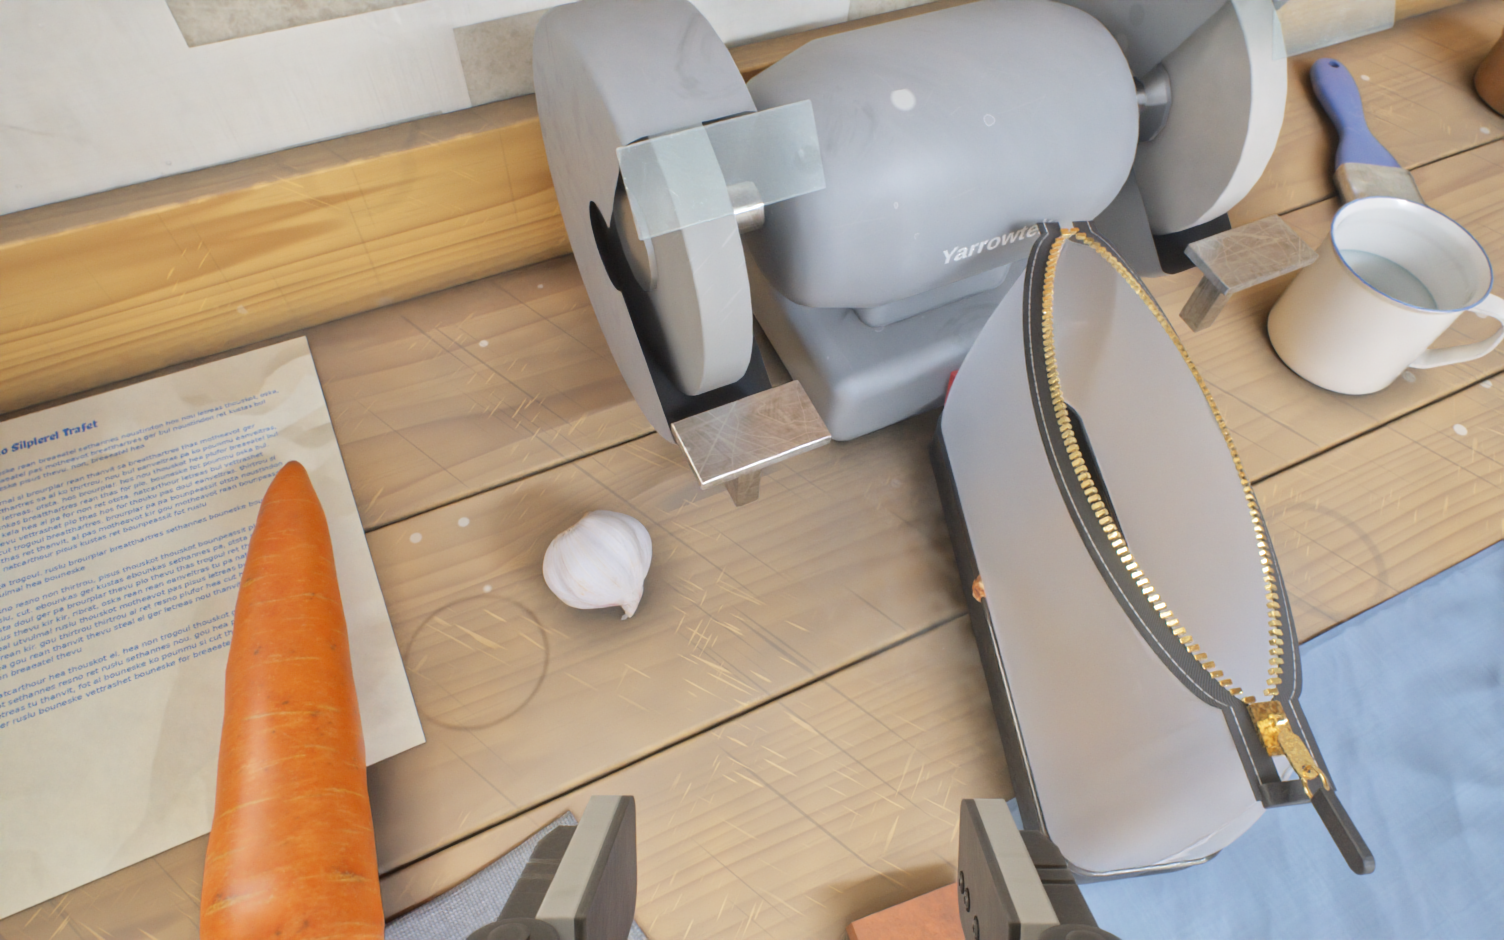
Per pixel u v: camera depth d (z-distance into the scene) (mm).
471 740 423
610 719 432
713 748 429
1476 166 689
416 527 475
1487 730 459
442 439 504
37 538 457
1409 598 495
